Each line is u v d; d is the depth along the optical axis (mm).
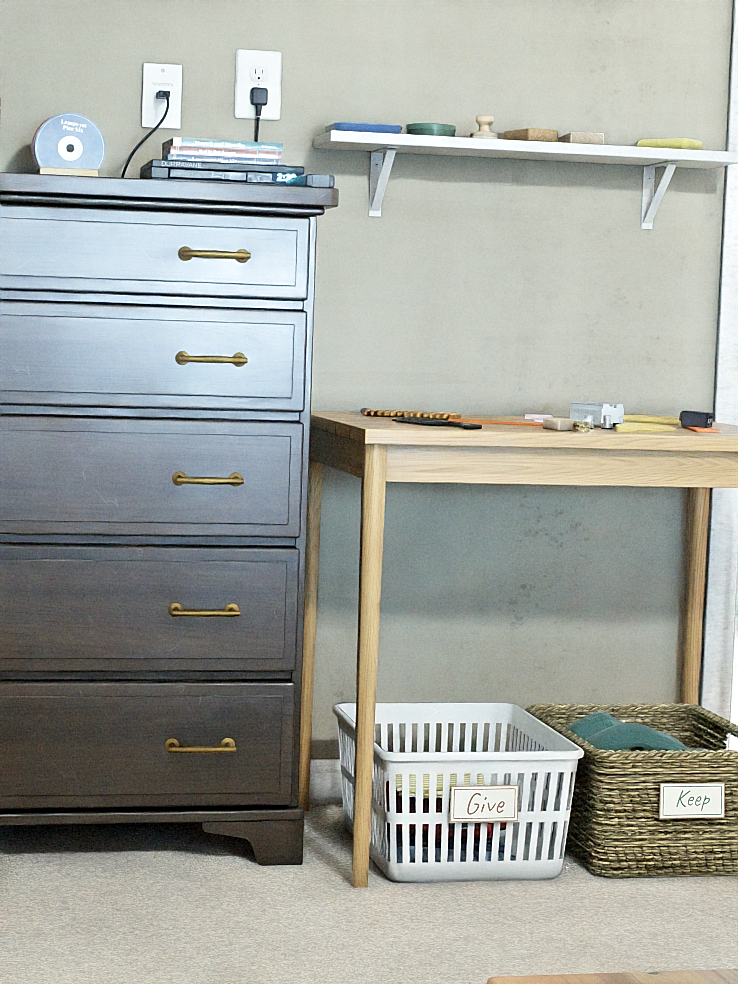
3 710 3354
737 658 5891
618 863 3464
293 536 3432
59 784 3383
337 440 3561
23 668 3359
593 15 3925
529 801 3665
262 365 3392
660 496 4035
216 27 3782
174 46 3770
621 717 3869
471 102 3891
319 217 3851
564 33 3916
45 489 3338
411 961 2982
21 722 3362
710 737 3800
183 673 3433
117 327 3339
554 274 3953
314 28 3819
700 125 3987
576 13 3918
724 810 3471
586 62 3930
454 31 3873
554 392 3973
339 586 3919
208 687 3424
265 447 3405
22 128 3727
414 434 3291
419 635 3959
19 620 3347
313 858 3536
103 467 3354
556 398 3975
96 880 3352
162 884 3341
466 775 3695
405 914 3219
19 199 3287
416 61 3863
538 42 3908
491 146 3732
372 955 3004
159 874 3401
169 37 3767
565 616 4016
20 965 2902
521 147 3744
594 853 3474
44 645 3359
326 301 3867
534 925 3183
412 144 3703
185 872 3418
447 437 3303
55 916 3144
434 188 3891
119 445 3356
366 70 3845
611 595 4032
